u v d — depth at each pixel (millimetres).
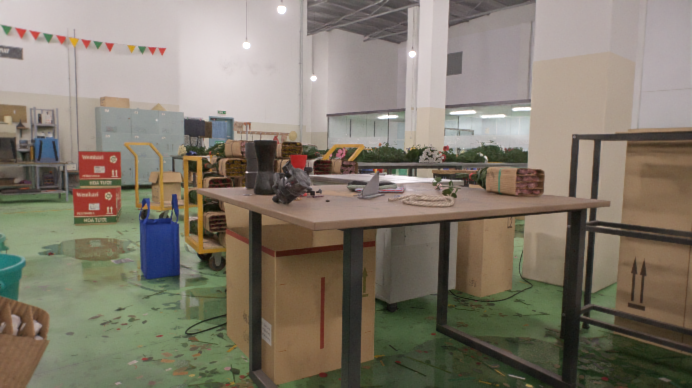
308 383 1892
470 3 22547
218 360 2085
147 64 10990
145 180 10727
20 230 5225
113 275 3446
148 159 10739
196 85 16353
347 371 1270
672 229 2215
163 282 3288
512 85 23234
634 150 2362
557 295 3142
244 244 2106
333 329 1993
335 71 25390
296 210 1320
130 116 10407
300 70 19146
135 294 3006
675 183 2230
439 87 11938
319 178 3186
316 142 26035
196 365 2033
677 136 1970
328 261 1951
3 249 2272
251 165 2034
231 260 2269
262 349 1962
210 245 3559
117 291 3063
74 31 9922
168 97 11375
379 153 6248
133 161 10524
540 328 2538
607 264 3320
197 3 16151
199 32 16278
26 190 7820
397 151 6111
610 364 2113
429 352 2207
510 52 23228
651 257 2323
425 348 2251
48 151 7957
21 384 699
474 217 1392
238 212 2379
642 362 2139
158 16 11072
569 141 3257
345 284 1264
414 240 2751
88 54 10156
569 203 1647
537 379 1959
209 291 3097
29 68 9471
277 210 1313
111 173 5803
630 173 2381
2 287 1651
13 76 9306
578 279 1800
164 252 3405
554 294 3164
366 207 1422
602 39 3070
